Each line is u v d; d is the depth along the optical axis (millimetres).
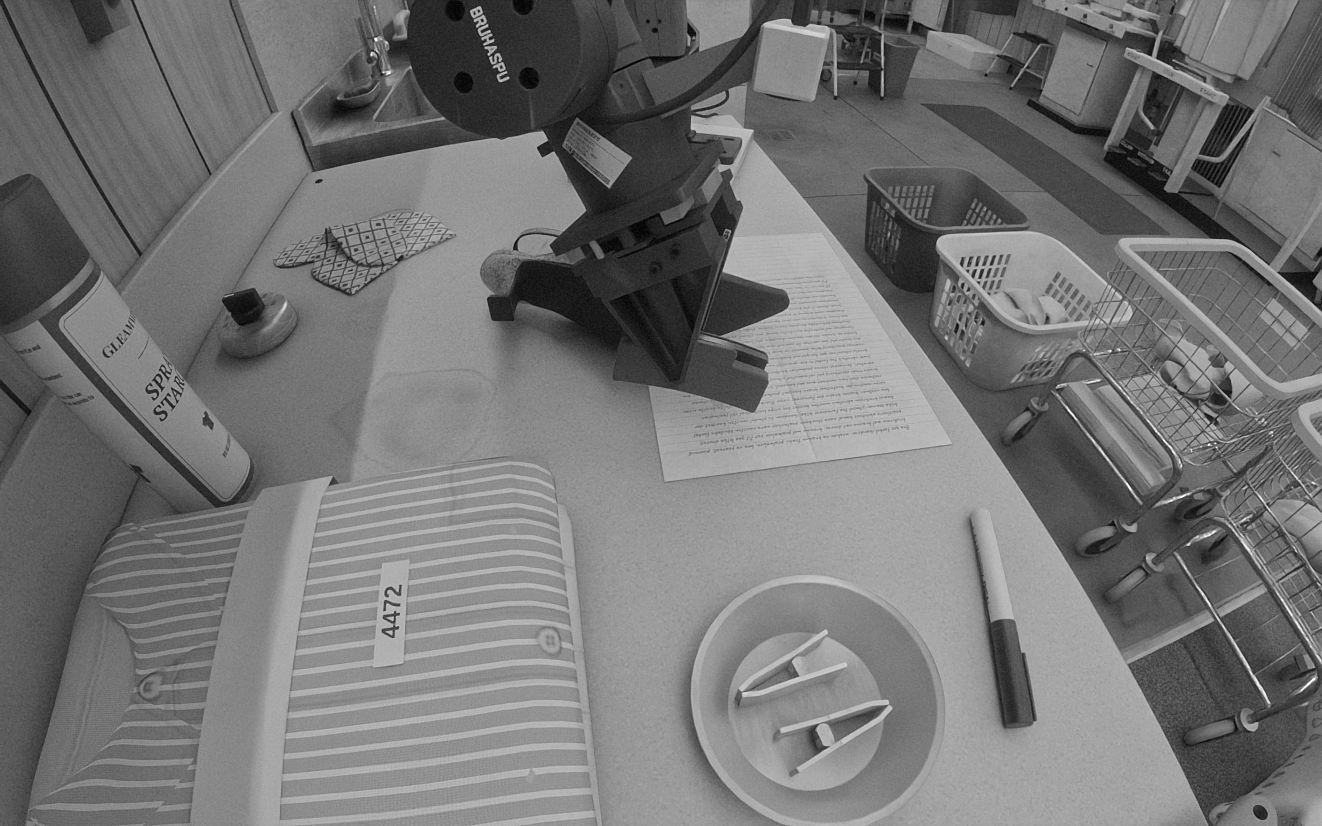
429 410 394
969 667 277
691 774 246
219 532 245
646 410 394
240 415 392
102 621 210
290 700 196
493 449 371
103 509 308
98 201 332
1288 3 1825
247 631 212
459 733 194
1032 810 229
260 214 567
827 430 382
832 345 440
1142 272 962
